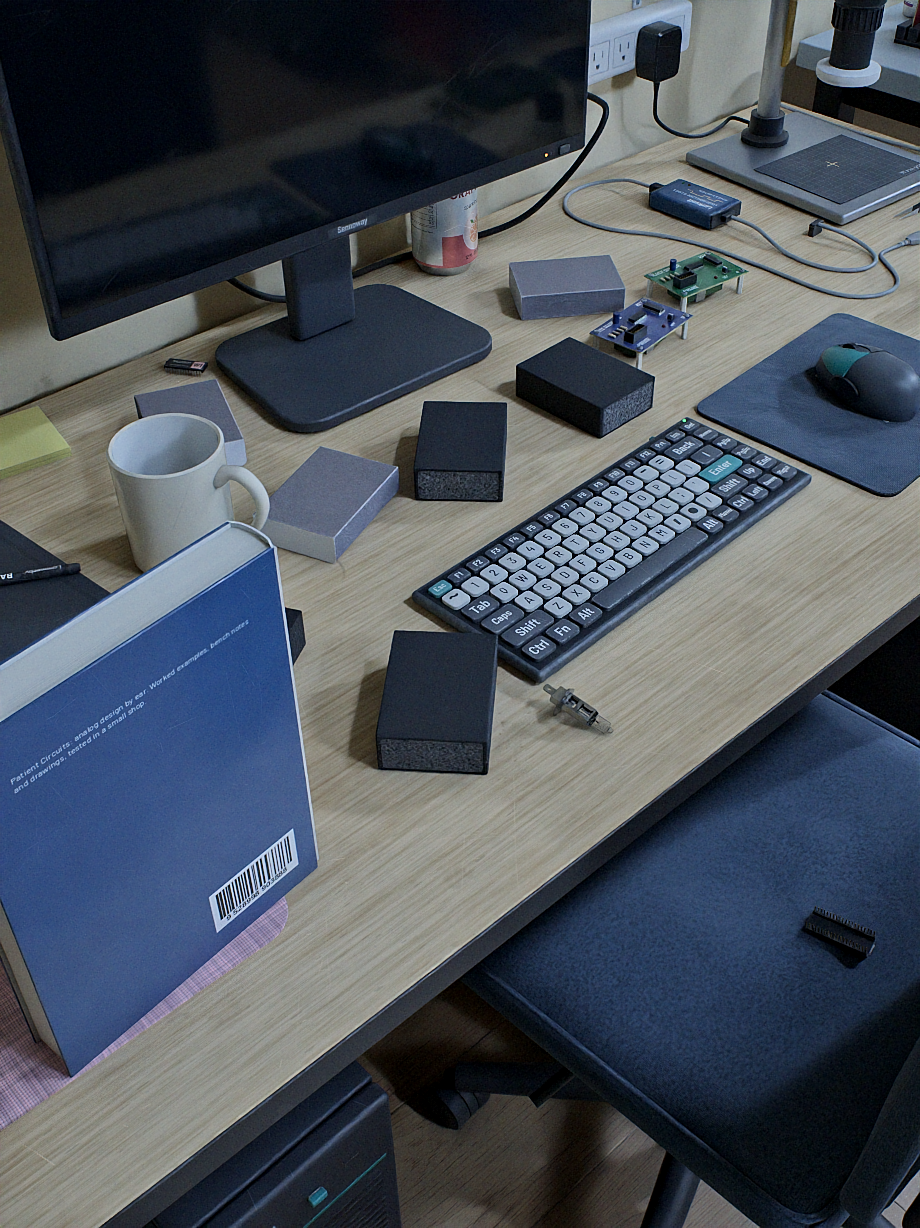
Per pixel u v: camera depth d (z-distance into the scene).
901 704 1.339
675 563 0.958
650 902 1.076
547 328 1.241
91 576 0.977
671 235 1.374
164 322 1.250
